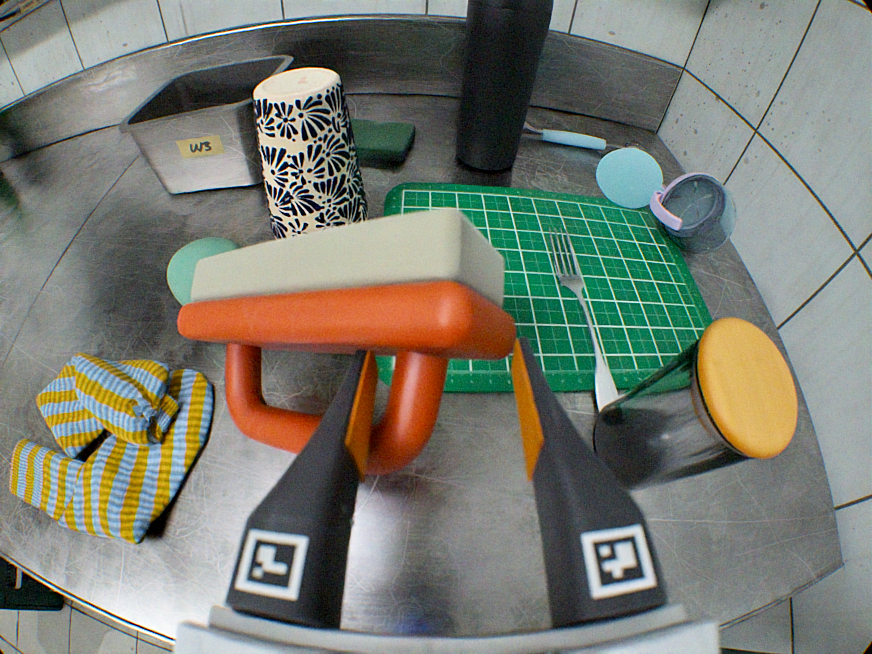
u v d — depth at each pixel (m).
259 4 0.367
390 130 0.398
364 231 0.113
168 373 0.214
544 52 0.424
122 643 0.629
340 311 0.107
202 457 0.205
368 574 0.178
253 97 0.209
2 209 0.349
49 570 0.139
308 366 0.246
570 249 0.310
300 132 0.221
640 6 0.354
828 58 0.177
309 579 0.065
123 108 0.445
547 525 0.083
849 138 0.183
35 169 0.409
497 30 0.251
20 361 0.220
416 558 0.185
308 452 0.090
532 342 0.264
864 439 0.180
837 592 0.158
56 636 0.561
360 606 0.168
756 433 0.115
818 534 0.179
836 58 0.167
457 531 0.195
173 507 0.184
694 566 0.179
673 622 0.056
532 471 0.102
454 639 0.061
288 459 0.211
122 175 0.374
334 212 0.280
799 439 0.227
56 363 0.225
